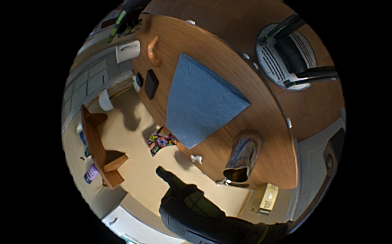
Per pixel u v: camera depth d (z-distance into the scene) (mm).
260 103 104
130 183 252
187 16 510
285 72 319
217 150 234
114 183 143
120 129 335
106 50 308
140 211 156
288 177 117
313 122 376
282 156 114
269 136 118
